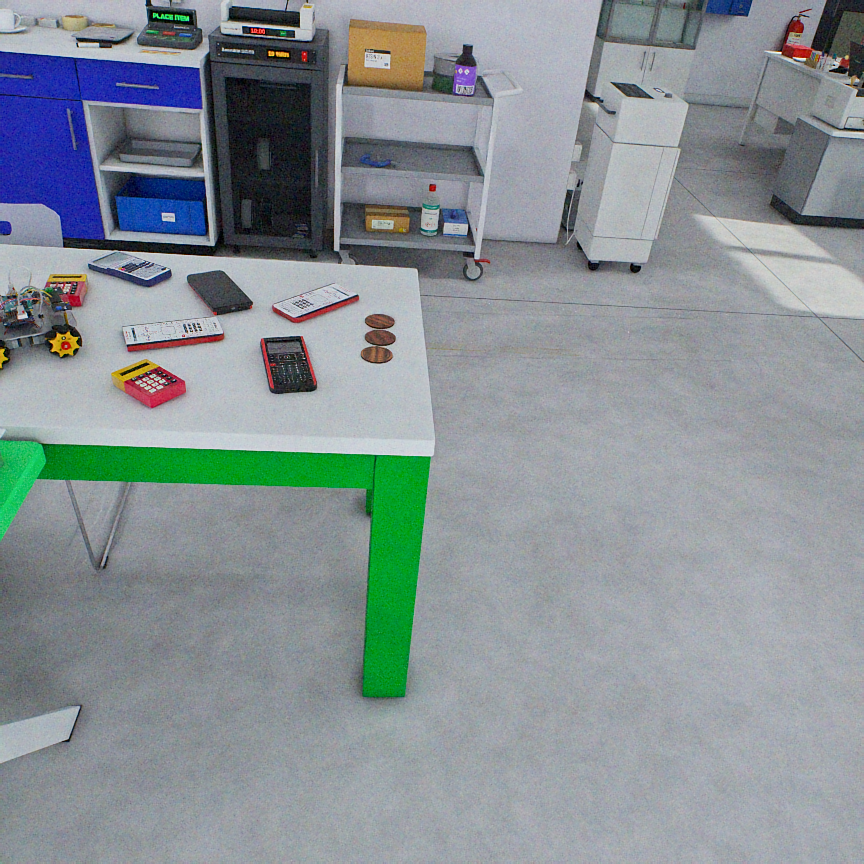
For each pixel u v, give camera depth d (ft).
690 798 5.418
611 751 5.665
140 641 6.088
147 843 4.840
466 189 13.409
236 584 6.665
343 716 5.703
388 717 5.730
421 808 5.184
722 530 7.848
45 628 6.108
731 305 12.522
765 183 18.730
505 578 7.015
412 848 4.962
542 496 8.036
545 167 13.271
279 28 10.513
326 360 5.046
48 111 10.627
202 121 10.887
